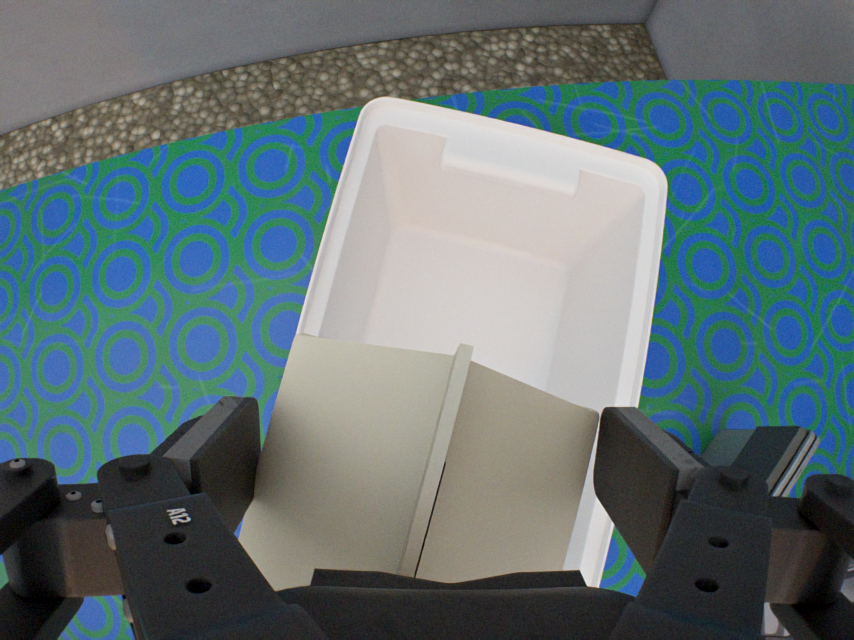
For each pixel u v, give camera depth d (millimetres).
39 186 541
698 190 559
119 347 514
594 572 309
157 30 1131
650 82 581
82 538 70
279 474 113
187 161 549
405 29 1341
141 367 511
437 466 76
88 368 509
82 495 76
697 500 74
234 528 102
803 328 537
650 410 518
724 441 487
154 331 518
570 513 117
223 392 510
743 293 541
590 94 574
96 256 529
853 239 558
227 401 113
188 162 549
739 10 990
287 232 538
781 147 574
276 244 536
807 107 587
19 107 1228
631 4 1324
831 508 68
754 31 965
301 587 56
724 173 564
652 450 95
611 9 1344
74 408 502
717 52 1120
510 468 102
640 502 98
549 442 110
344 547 94
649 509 94
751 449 416
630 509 103
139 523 54
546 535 111
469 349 79
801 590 73
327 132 557
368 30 1320
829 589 71
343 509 97
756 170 567
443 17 1315
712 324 535
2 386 502
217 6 1111
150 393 507
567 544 117
